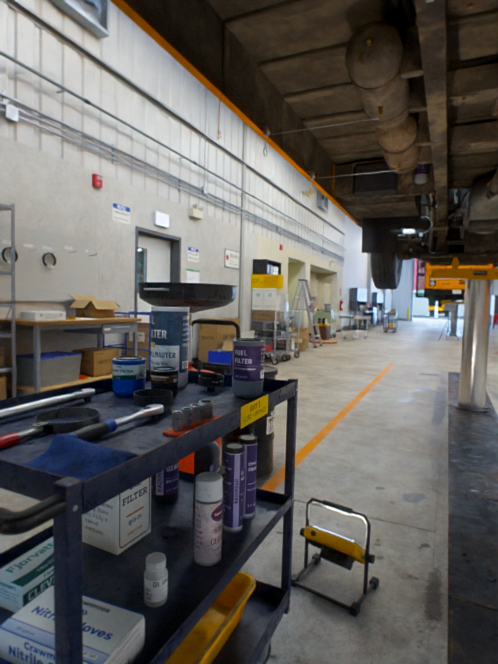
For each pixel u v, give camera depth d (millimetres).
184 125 7098
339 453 3244
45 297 4797
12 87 4352
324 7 1681
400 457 3189
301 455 3179
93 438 818
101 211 5532
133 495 1082
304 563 1781
